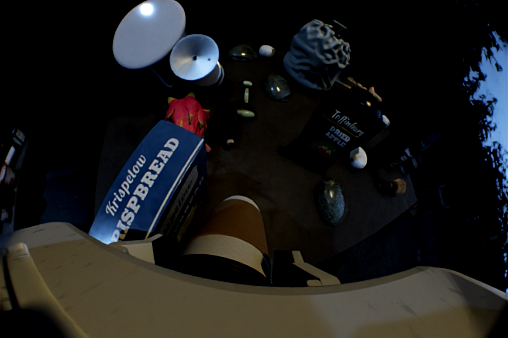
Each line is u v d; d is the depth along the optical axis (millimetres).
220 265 69
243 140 364
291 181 357
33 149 718
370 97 460
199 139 147
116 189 108
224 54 486
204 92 390
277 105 440
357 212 379
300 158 388
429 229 2027
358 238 351
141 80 356
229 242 87
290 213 328
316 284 51
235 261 72
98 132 1123
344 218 360
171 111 248
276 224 312
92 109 1067
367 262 1379
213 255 72
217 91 403
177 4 176
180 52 222
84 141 1043
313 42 362
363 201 400
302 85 496
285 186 348
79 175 489
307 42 373
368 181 436
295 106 461
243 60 490
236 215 117
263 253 96
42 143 804
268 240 296
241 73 460
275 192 337
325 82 478
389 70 3218
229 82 429
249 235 99
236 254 79
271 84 432
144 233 104
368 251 1433
